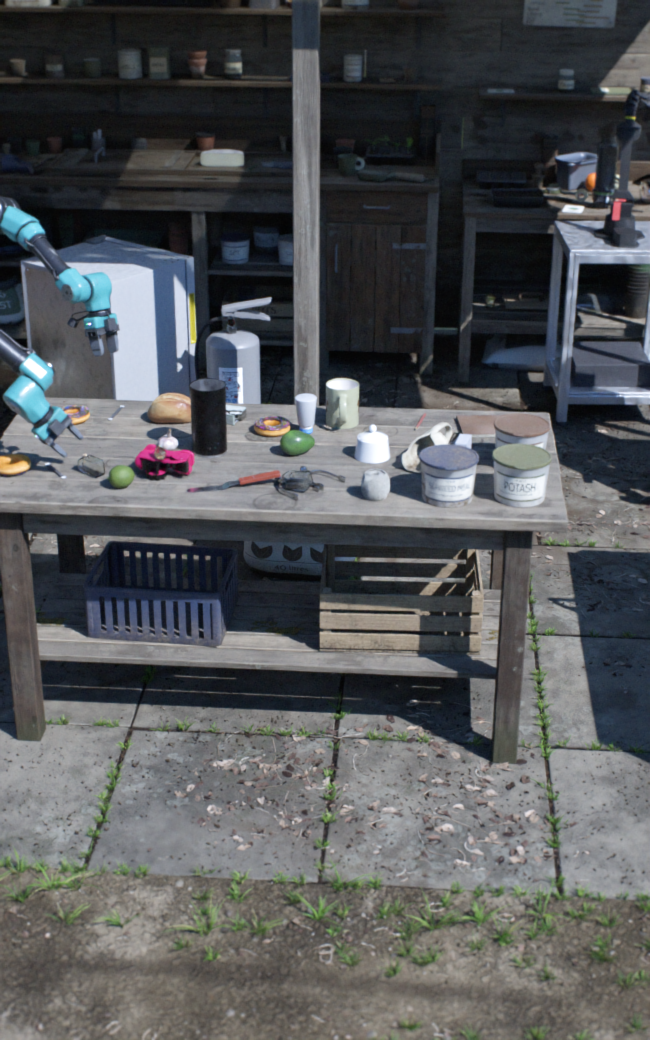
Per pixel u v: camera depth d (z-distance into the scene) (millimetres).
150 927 3604
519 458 3893
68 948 3534
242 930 3596
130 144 7280
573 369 6495
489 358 7112
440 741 4316
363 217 6749
